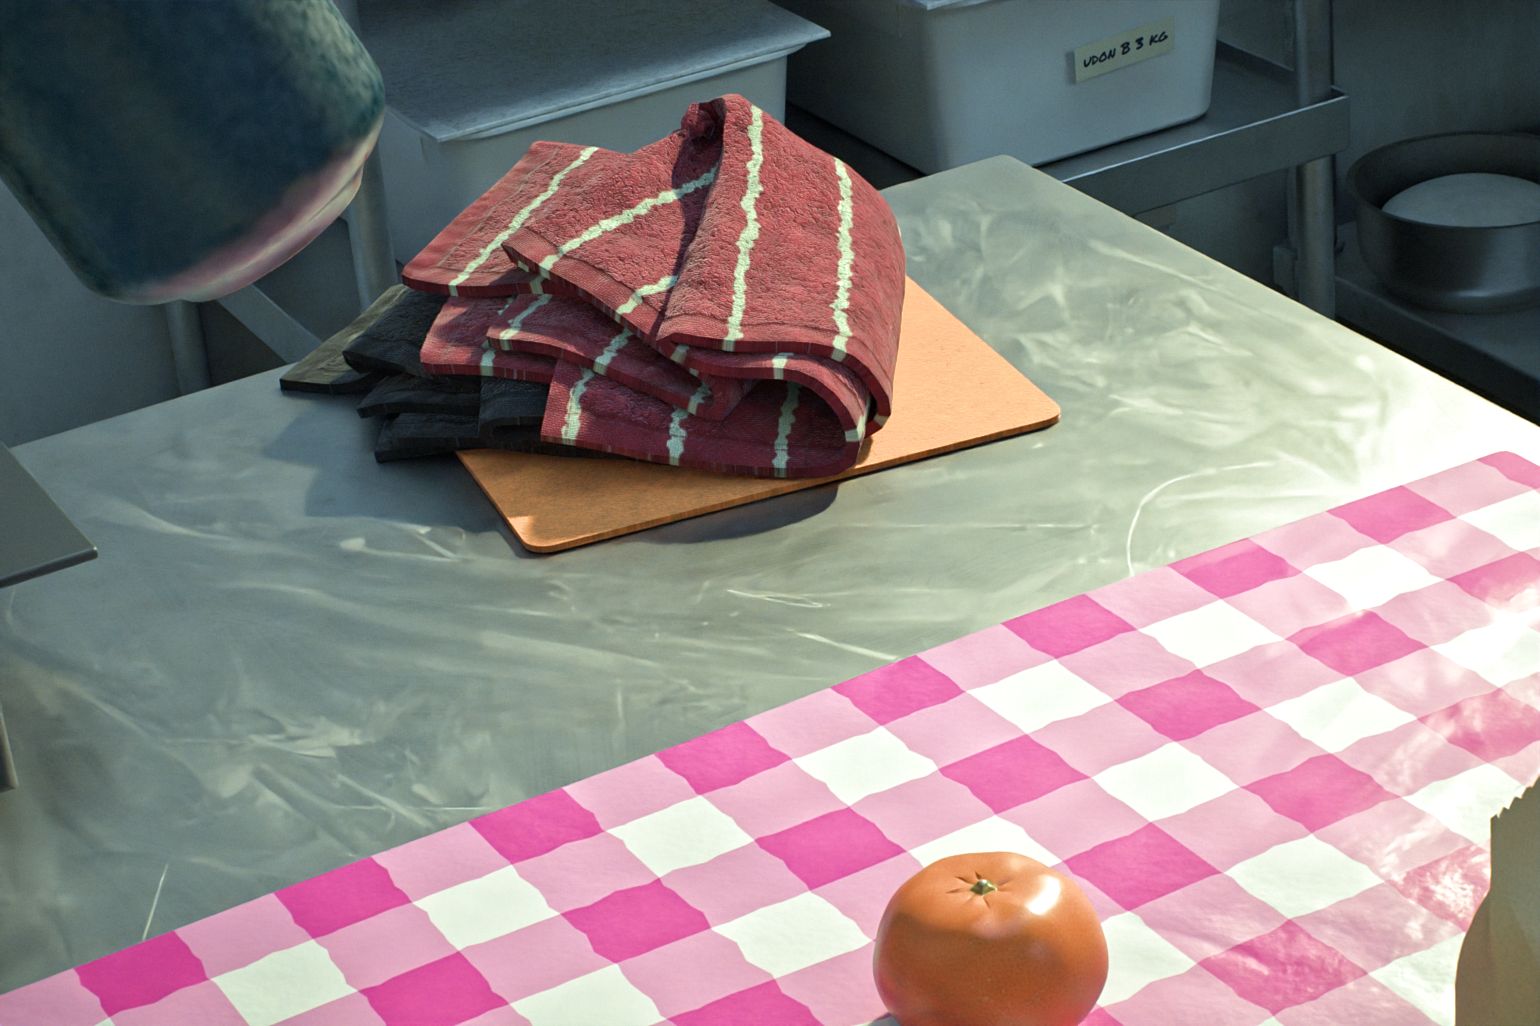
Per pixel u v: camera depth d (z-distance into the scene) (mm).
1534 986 512
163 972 810
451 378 1061
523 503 1016
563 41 2108
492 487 1028
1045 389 1062
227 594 987
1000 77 2176
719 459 1012
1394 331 2685
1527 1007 514
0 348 2346
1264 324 1091
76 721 926
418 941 813
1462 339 2610
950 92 2168
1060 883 748
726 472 1023
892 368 1039
